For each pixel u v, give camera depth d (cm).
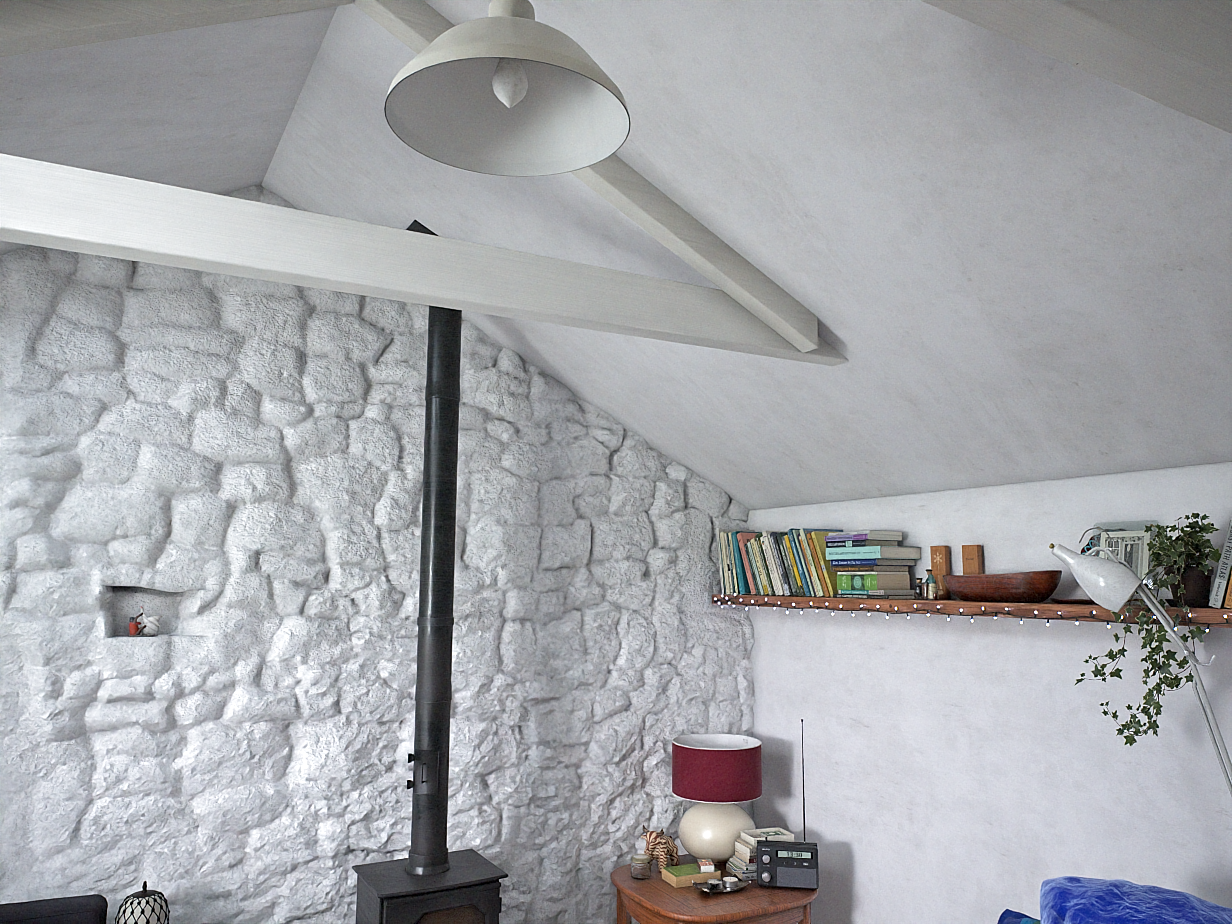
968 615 311.4
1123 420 269.3
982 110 193.9
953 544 349.1
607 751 404.2
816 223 247.5
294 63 271.4
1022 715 318.4
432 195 316.2
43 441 319.7
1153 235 204.7
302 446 357.5
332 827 346.7
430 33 233.1
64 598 318.0
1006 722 323.7
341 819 348.7
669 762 420.7
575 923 389.8
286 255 216.6
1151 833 277.5
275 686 345.4
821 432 354.3
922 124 203.6
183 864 323.7
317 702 348.4
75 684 316.0
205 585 337.5
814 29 193.1
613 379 389.1
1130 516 290.0
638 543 427.0
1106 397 263.0
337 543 358.6
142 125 270.2
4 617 311.5
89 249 201.3
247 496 345.8
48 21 191.1
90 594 321.3
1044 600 298.9
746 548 423.8
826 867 395.7
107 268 333.4
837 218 242.3
